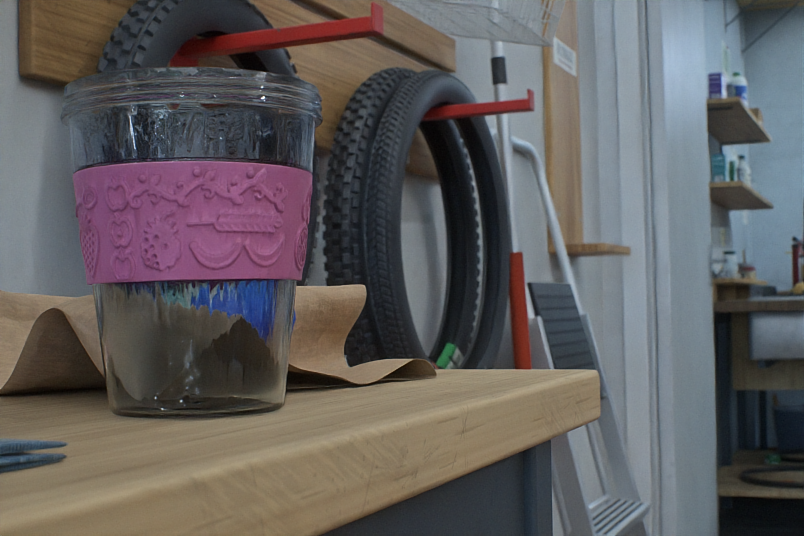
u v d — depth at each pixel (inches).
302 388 22.54
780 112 248.17
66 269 43.15
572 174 108.72
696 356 141.87
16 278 40.64
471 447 18.59
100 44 44.22
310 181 17.69
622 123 120.64
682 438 129.07
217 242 16.23
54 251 42.56
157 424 15.94
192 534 11.23
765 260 248.88
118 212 16.27
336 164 59.37
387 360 24.36
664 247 124.00
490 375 25.38
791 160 247.09
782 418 216.50
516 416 20.81
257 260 16.54
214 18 47.02
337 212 58.62
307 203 17.52
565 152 106.66
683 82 138.95
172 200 16.05
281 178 16.78
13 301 24.41
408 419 16.40
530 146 96.07
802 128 246.29
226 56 52.67
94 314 19.45
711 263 156.85
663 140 124.26
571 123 109.02
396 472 15.81
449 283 75.08
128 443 13.70
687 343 134.84
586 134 117.32
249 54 53.16
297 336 25.05
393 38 70.51
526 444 21.33
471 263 75.02
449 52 79.40
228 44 47.93
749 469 181.21
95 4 43.99
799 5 245.48
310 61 60.31
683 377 131.05
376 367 23.90
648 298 121.58
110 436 14.50
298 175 17.14
